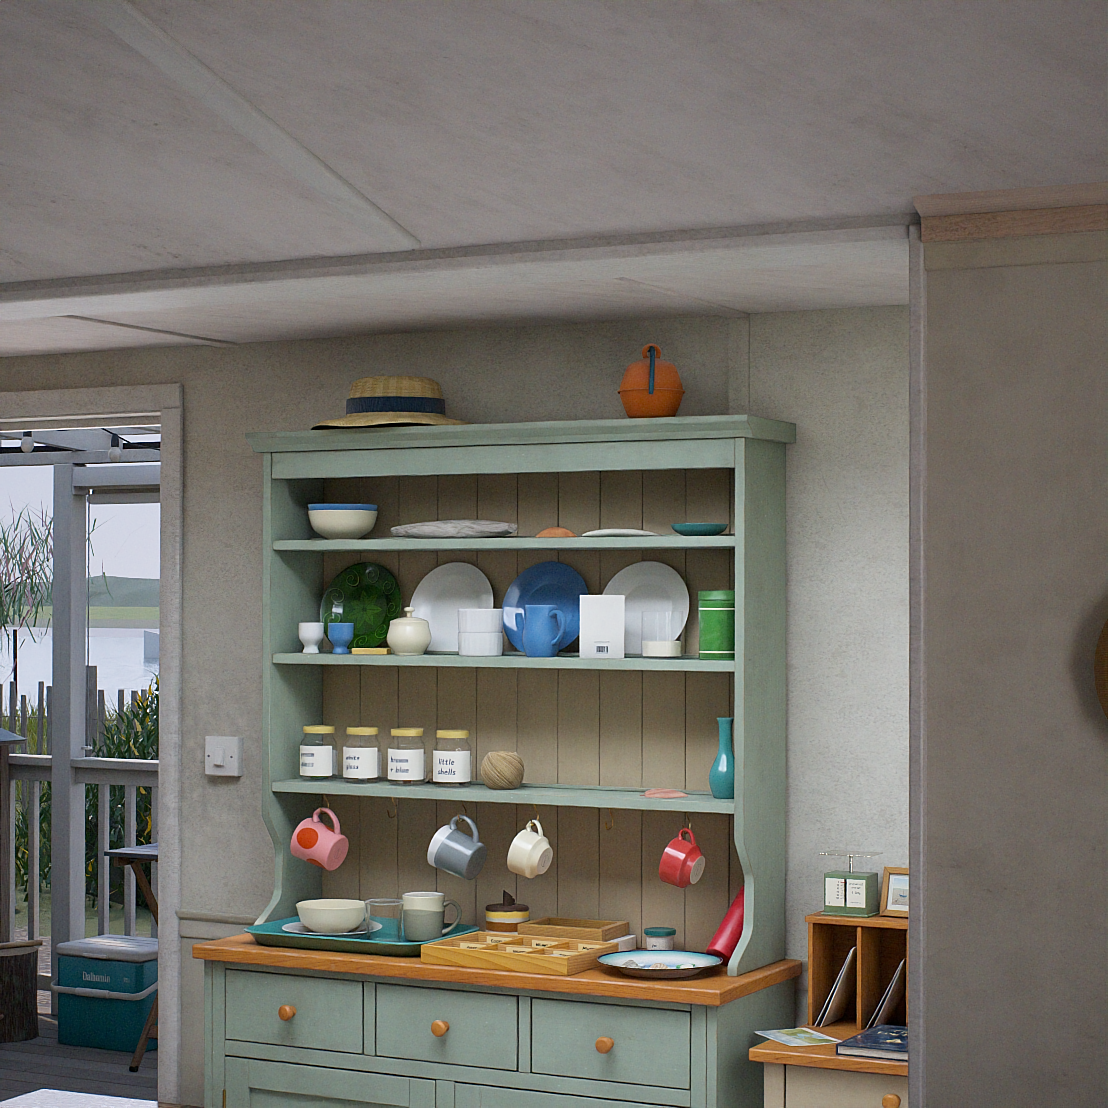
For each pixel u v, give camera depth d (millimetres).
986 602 2064
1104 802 2013
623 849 4592
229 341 5055
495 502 4738
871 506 4409
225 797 5078
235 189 2241
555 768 4664
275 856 4793
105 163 2220
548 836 4669
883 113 1914
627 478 4602
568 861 4647
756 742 4319
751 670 4299
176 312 4541
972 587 2070
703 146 2019
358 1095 4436
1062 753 2030
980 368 2071
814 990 4297
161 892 5124
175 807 5110
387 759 4845
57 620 8612
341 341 4961
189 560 5133
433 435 4551
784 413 4494
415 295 4280
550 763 4669
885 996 4236
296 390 5011
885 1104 3940
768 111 1938
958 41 1782
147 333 4833
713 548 4469
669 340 4608
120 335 4941
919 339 2085
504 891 4623
